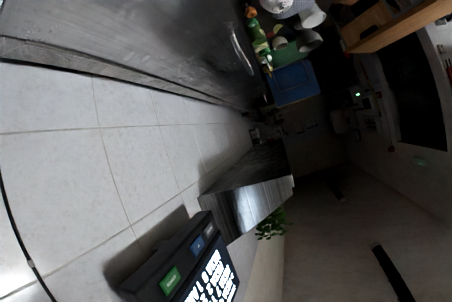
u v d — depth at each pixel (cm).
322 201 276.2
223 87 69.1
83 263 18.6
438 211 85.2
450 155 72.2
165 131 52.3
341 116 342.3
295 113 450.7
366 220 168.5
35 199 16.1
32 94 18.9
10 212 11.3
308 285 121.0
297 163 456.1
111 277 21.4
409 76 260.8
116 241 25.9
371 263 104.1
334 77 291.0
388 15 62.0
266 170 63.0
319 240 182.0
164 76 42.5
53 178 19.8
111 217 27.2
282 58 115.7
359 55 205.9
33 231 14.0
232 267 45.2
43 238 14.9
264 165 72.5
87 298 15.7
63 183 21.2
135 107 42.9
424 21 51.9
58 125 22.9
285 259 174.8
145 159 41.0
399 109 341.1
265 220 62.8
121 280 22.7
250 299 63.9
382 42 90.0
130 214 31.4
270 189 50.0
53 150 21.1
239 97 97.7
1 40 9.9
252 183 53.0
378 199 192.8
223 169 86.1
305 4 49.2
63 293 13.0
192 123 70.8
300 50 85.1
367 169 290.6
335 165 419.8
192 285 28.1
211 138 84.3
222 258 42.2
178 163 53.4
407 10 48.6
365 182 260.3
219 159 85.3
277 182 49.3
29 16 10.3
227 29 30.3
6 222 10.8
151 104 49.6
